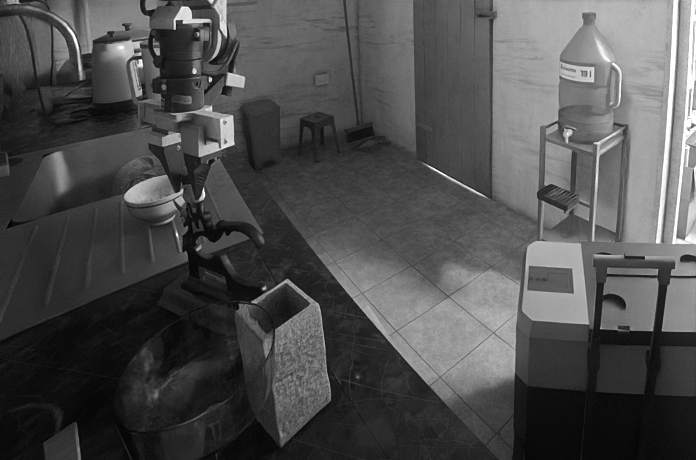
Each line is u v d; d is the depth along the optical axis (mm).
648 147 1936
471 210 2606
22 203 775
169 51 485
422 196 2759
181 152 535
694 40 3969
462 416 1300
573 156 2160
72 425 378
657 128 1897
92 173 1059
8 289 550
